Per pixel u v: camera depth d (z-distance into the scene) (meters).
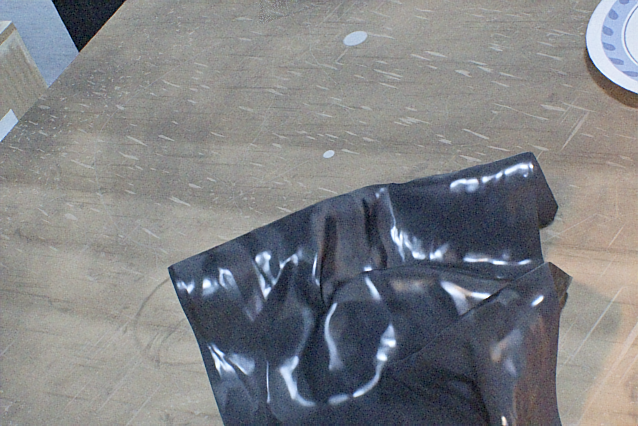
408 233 0.606
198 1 0.901
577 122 0.677
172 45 0.867
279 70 0.803
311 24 0.831
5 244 0.758
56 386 0.652
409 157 0.699
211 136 0.773
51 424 0.632
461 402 0.533
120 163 0.782
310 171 0.717
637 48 0.682
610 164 0.645
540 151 0.669
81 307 0.692
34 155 0.820
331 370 0.572
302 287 0.578
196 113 0.797
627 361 0.549
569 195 0.637
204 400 0.612
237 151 0.753
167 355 0.643
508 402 0.487
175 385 0.626
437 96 0.732
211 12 0.884
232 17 0.870
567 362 0.560
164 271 0.693
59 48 1.294
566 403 0.543
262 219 0.699
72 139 0.820
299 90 0.780
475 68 0.740
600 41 0.690
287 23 0.842
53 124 0.840
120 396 0.632
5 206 0.787
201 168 0.752
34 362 0.671
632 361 0.549
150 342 0.654
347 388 0.577
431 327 0.570
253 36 0.843
